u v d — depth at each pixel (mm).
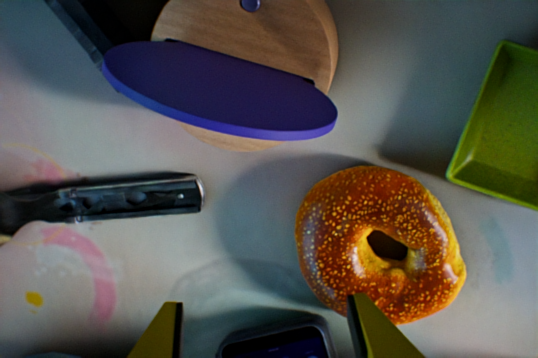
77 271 650
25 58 607
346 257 589
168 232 632
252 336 627
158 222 631
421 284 593
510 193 573
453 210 600
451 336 627
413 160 593
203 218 625
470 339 626
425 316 604
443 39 568
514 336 621
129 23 591
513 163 580
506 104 569
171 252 636
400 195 575
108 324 660
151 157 617
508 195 572
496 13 559
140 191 615
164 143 613
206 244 631
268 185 612
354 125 592
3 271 658
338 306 603
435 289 594
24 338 673
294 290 633
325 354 619
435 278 592
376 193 575
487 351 627
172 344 278
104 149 620
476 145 579
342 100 588
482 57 568
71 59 603
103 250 643
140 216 620
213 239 629
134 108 608
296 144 601
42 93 613
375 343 272
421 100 581
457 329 625
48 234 645
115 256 643
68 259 648
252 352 628
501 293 613
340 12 571
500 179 578
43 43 603
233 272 635
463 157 576
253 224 622
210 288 641
